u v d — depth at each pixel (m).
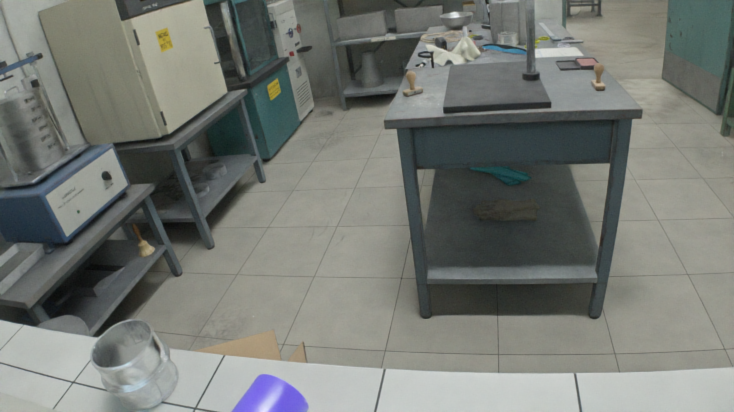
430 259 1.664
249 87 2.870
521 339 1.521
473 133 1.299
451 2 3.685
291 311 1.823
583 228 1.677
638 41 4.877
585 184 2.322
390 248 2.099
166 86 1.971
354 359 1.562
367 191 2.602
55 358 0.540
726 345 1.308
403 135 1.300
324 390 0.458
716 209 1.945
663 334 1.412
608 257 1.387
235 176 2.576
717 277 1.578
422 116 1.246
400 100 1.396
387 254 2.063
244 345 1.310
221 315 1.856
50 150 1.555
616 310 1.550
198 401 0.462
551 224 1.733
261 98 3.034
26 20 1.731
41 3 1.802
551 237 1.663
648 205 2.069
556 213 1.791
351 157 3.043
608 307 1.570
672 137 2.649
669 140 2.620
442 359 1.505
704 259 1.678
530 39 1.283
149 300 2.006
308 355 1.606
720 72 2.709
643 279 1.655
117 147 2.088
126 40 1.770
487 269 1.567
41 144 1.518
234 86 2.885
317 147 3.288
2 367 0.532
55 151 1.579
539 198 1.906
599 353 1.406
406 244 2.107
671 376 0.397
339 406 0.438
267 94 3.121
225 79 3.078
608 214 1.306
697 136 2.616
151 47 1.857
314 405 0.443
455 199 2.000
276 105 3.262
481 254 1.643
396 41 3.959
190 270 2.174
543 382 0.424
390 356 1.551
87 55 1.840
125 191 1.863
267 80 3.120
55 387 0.494
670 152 2.486
